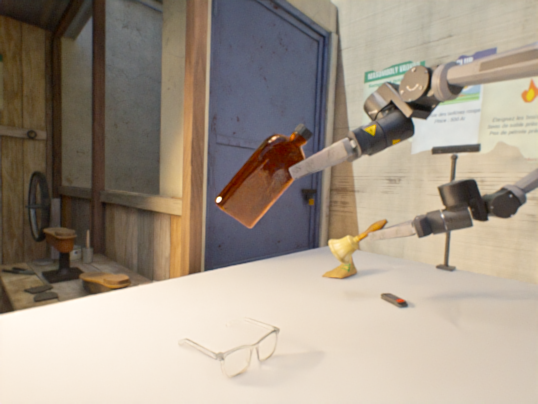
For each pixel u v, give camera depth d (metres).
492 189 1.478
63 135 2.571
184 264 1.094
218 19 1.389
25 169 2.363
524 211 1.397
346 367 0.526
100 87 1.750
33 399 0.421
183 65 1.241
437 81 0.446
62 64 2.530
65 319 0.664
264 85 1.649
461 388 0.481
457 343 0.625
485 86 1.488
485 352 0.594
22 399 0.421
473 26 1.520
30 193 2.104
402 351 0.586
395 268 1.213
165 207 1.244
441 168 1.630
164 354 0.544
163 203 1.255
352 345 0.601
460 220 0.673
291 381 0.482
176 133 1.288
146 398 0.432
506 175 1.440
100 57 1.739
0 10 2.195
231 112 1.497
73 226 2.286
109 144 2.840
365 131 0.529
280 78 1.738
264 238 1.737
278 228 1.820
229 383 0.472
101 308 0.728
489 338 0.653
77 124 2.640
